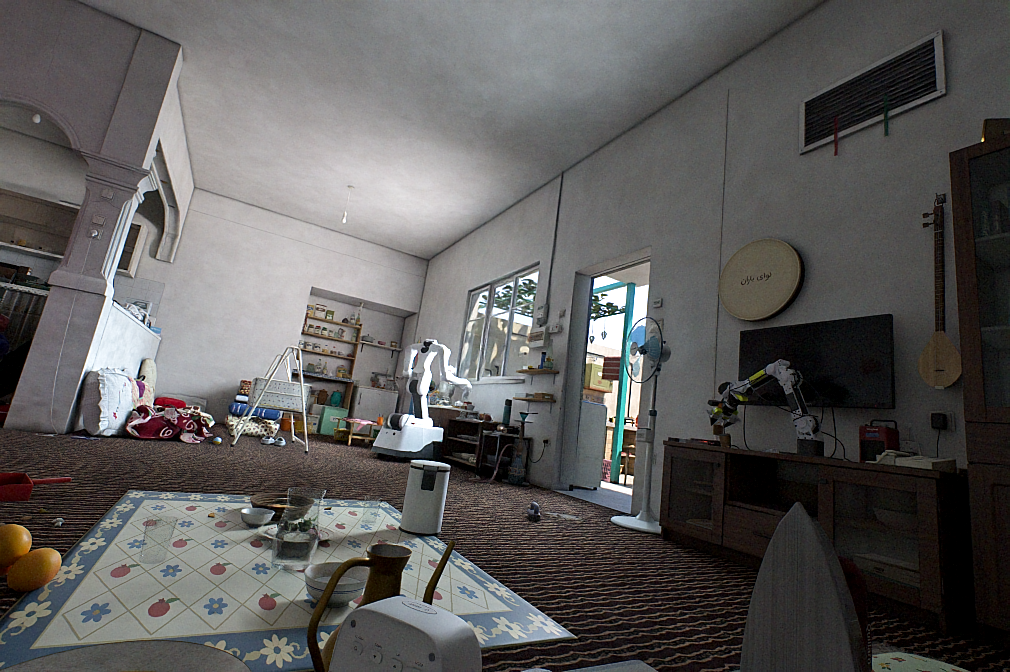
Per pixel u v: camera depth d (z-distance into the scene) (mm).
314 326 8009
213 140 5425
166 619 934
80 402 3485
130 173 3683
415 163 5318
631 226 3939
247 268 7003
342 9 3392
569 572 1653
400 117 4532
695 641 1195
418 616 333
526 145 4699
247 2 3445
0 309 5370
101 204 3599
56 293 3414
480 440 4577
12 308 5419
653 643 1147
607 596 1451
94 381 3490
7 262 5687
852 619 428
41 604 925
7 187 5542
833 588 428
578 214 4662
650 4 3028
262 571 1260
